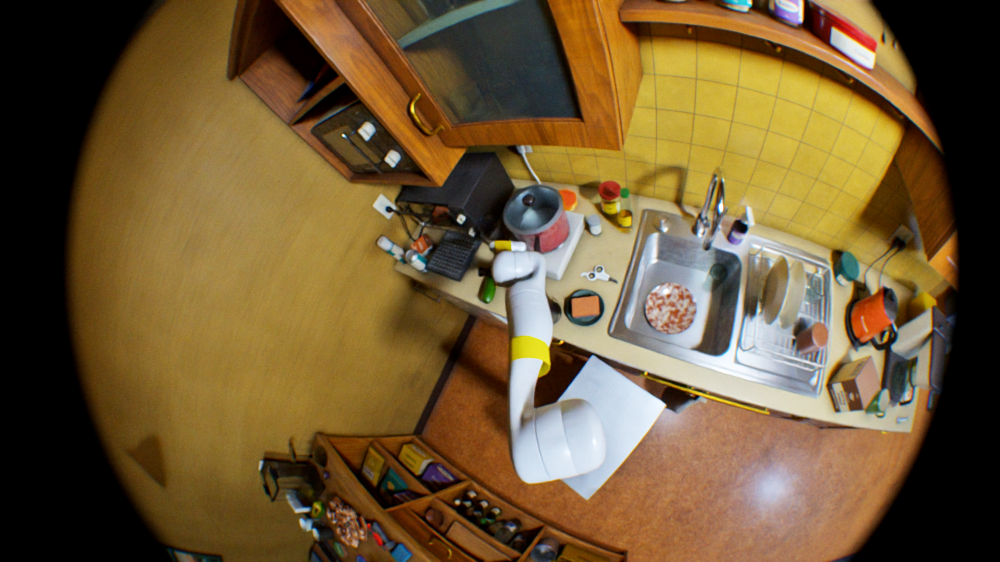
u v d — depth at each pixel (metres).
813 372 0.432
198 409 0.471
